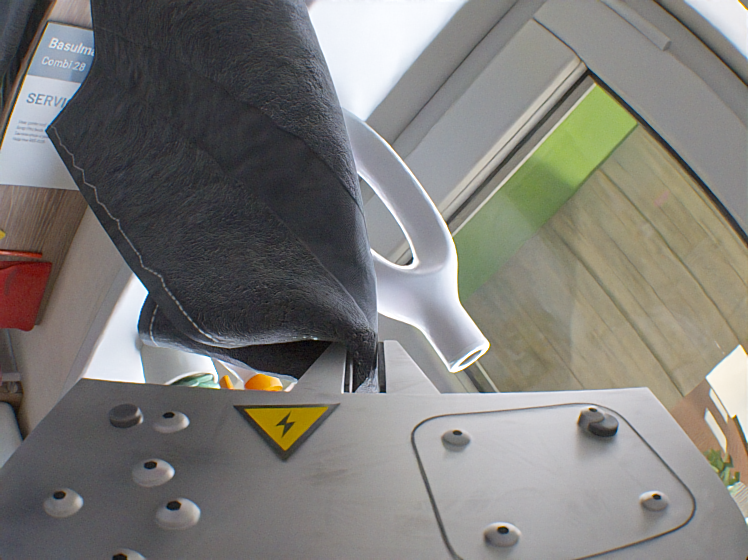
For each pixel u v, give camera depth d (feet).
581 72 1.475
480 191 1.700
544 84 1.447
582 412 0.298
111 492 0.234
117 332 1.853
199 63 0.732
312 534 0.219
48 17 1.407
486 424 0.305
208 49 0.726
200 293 0.599
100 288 2.066
